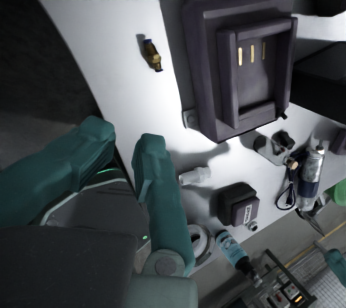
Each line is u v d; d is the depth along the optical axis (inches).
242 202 19.89
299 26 16.61
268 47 13.62
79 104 42.70
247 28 11.25
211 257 24.58
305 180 24.82
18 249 2.58
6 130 40.24
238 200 19.83
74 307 2.40
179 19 12.25
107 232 2.99
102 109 12.24
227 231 23.28
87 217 42.50
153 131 14.28
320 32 17.95
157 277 3.70
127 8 11.00
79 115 43.47
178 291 3.65
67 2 10.14
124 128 13.27
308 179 24.59
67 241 2.75
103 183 41.01
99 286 2.57
